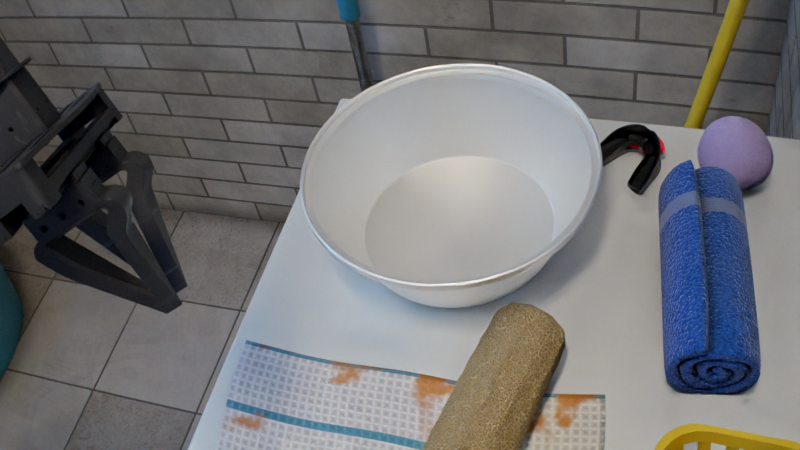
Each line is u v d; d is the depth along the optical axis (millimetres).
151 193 476
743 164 730
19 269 2030
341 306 757
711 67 1108
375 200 822
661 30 1327
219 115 1764
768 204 759
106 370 1806
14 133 412
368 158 812
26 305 1954
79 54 1726
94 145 450
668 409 651
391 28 1472
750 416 636
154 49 1660
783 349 666
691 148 814
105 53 1704
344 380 706
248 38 1575
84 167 414
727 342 606
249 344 742
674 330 630
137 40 1652
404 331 732
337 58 1559
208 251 1977
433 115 824
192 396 1737
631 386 668
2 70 401
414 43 1485
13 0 1647
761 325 683
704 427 558
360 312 750
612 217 776
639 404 657
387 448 664
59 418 1744
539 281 744
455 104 819
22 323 1921
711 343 610
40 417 1752
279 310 763
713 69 1107
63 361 1837
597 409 658
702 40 1319
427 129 830
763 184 774
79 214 408
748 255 671
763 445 547
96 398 1764
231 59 1629
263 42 1573
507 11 1381
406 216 806
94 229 466
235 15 1538
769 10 1241
